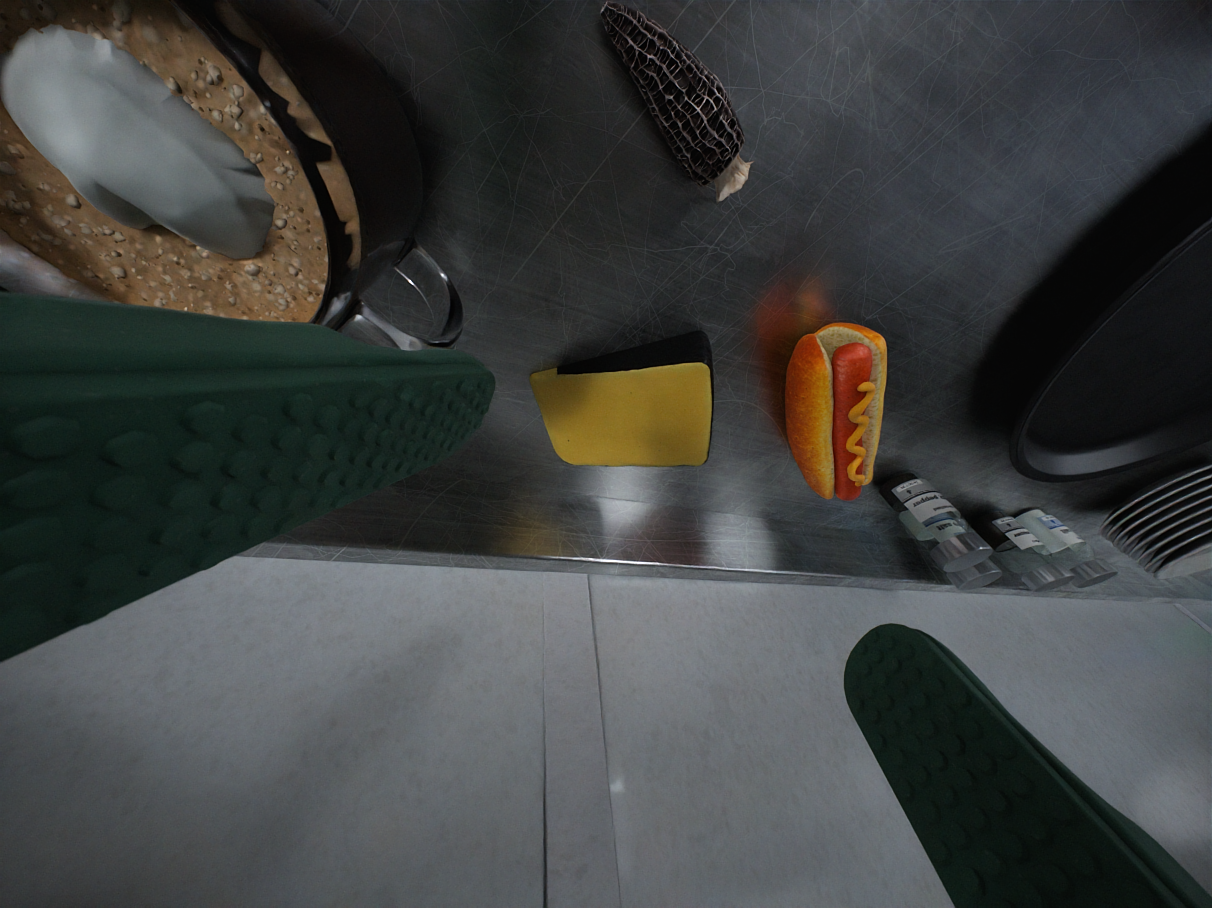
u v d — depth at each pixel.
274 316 0.107
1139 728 0.386
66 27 0.068
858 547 0.400
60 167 0.073
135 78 0.072
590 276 0.189
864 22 0.142
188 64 0.073
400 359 0.058
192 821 0.137
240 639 0.178
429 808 0.161
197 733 0.153
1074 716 0.361
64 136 0.070
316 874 0.139
